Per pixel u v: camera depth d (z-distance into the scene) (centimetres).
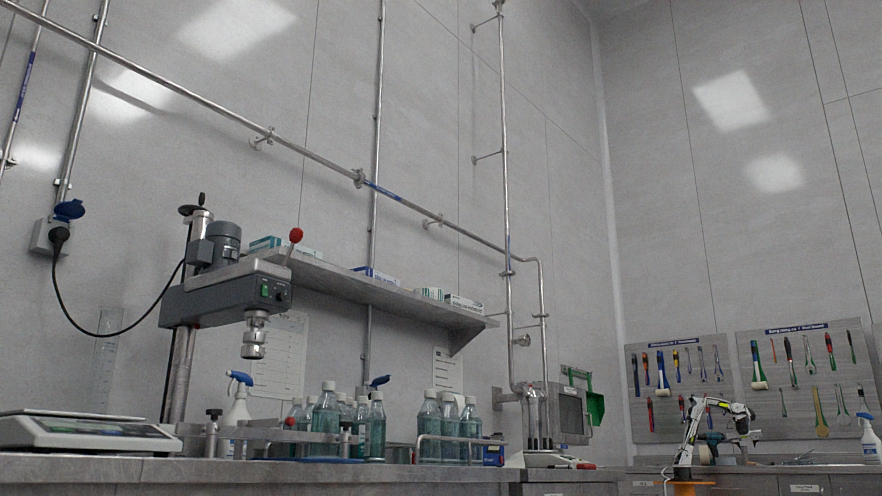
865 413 334.9
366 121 288.3
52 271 162.4
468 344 317.0
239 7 241.2
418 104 324.7
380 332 267.4
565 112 480.5
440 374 293.6
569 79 501.1
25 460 91.2
